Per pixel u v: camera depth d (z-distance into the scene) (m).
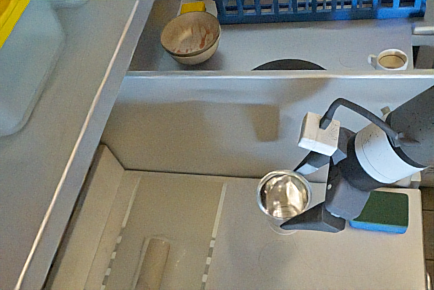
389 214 0.735
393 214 0.733
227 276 0.770
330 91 0.610
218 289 0.761
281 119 0.688
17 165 0.321
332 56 0.999
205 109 0.705
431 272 1.533
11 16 0.306
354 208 0.456
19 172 0.317
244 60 1.054
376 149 0.407
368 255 0.736
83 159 0.327
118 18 0.393
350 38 1.017
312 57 1.011
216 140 0.780
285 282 0.742
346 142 0.447
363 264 0.730
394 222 0.725
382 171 0.414
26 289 0.273
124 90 0.704
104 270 0.829
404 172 0.405
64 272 0.755
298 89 0.619
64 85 0.359
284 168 0.818
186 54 0.997
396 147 0.389
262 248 0.784
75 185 0.319
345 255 0.745
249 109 0.682
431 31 0.959
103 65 0.362
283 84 0.616
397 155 0.392
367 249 0.742
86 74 0.360
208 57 1.034
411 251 0.725
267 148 0.770
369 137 0.416
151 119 0.762
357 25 1.035
